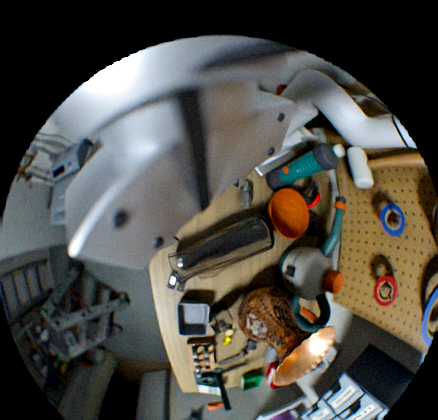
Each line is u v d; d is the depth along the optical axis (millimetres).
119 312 1105
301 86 60
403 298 97
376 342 151
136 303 1134
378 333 155
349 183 229
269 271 360
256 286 359
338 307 318
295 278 286
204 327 337
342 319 294
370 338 176
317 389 294
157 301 310
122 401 1316
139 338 1195
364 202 199
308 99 81
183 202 54
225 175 60
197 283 324
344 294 285
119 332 1048
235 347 386
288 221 334
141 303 1146
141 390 941
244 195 286
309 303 424
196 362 305
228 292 345
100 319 800
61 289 525
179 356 351
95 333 1057
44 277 635
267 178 305
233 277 341
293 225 329
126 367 1215
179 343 343
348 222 264
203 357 343
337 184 287
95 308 705
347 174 225
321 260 256
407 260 94
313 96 68
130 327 1154
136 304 1136
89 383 523
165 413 687
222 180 62
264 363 438
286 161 316
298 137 225
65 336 687
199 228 303
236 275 341
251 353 408
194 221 298
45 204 367
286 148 240
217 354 377
